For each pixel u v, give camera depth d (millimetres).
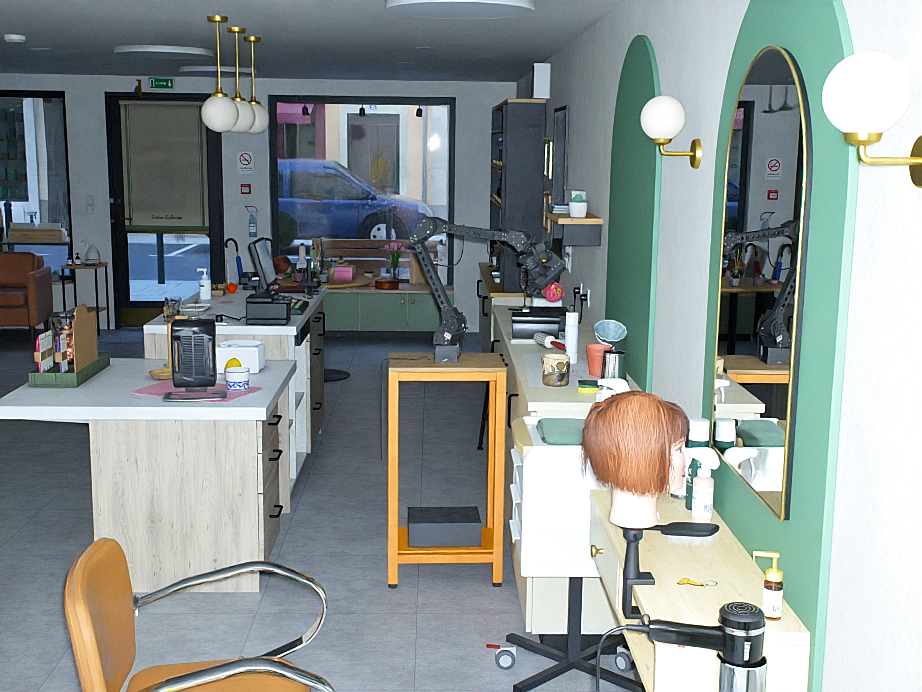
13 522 5155
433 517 4520
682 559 2529
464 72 8848
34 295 9653
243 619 4133
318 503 5466
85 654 2280
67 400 4322
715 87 2997
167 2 4661
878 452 1890
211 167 10193
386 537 5005
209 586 4375
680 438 2282
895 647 1820
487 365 4342
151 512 4317
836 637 2080
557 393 3838
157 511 4317
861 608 1961
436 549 4447
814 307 2149
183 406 4246
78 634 2278
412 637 3998
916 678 1743
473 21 5192
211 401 4320
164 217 10249
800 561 2220
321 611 2900
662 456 2263
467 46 6511
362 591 4401
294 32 5830
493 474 4664
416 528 4449
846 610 2031
